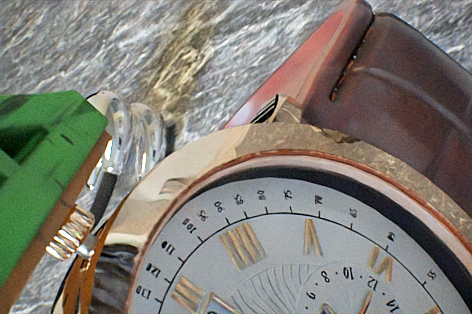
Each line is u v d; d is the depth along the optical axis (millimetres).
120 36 533
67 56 593
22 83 644
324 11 364
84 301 83
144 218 88
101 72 529
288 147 97
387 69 113
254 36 401
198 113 408
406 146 111
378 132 110
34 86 618
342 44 113
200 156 93
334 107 109
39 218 68
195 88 422
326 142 100
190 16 466
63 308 88
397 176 102
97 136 95
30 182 72
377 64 113
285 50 373
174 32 473
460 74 118
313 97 109
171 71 452
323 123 108
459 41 289
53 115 89
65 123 90
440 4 306
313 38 127
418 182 103
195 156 93
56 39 630
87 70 550
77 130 91
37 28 681
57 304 89
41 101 90
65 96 97
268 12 401
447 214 103
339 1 358
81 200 464
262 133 97
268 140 97
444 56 119
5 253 59
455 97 116
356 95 111
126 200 88
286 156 97
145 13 519
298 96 111
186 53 449
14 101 84
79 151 86
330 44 114
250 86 382
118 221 87
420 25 309
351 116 110
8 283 59
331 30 126
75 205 90
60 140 85
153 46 486
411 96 113
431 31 303
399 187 102
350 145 101
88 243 90
